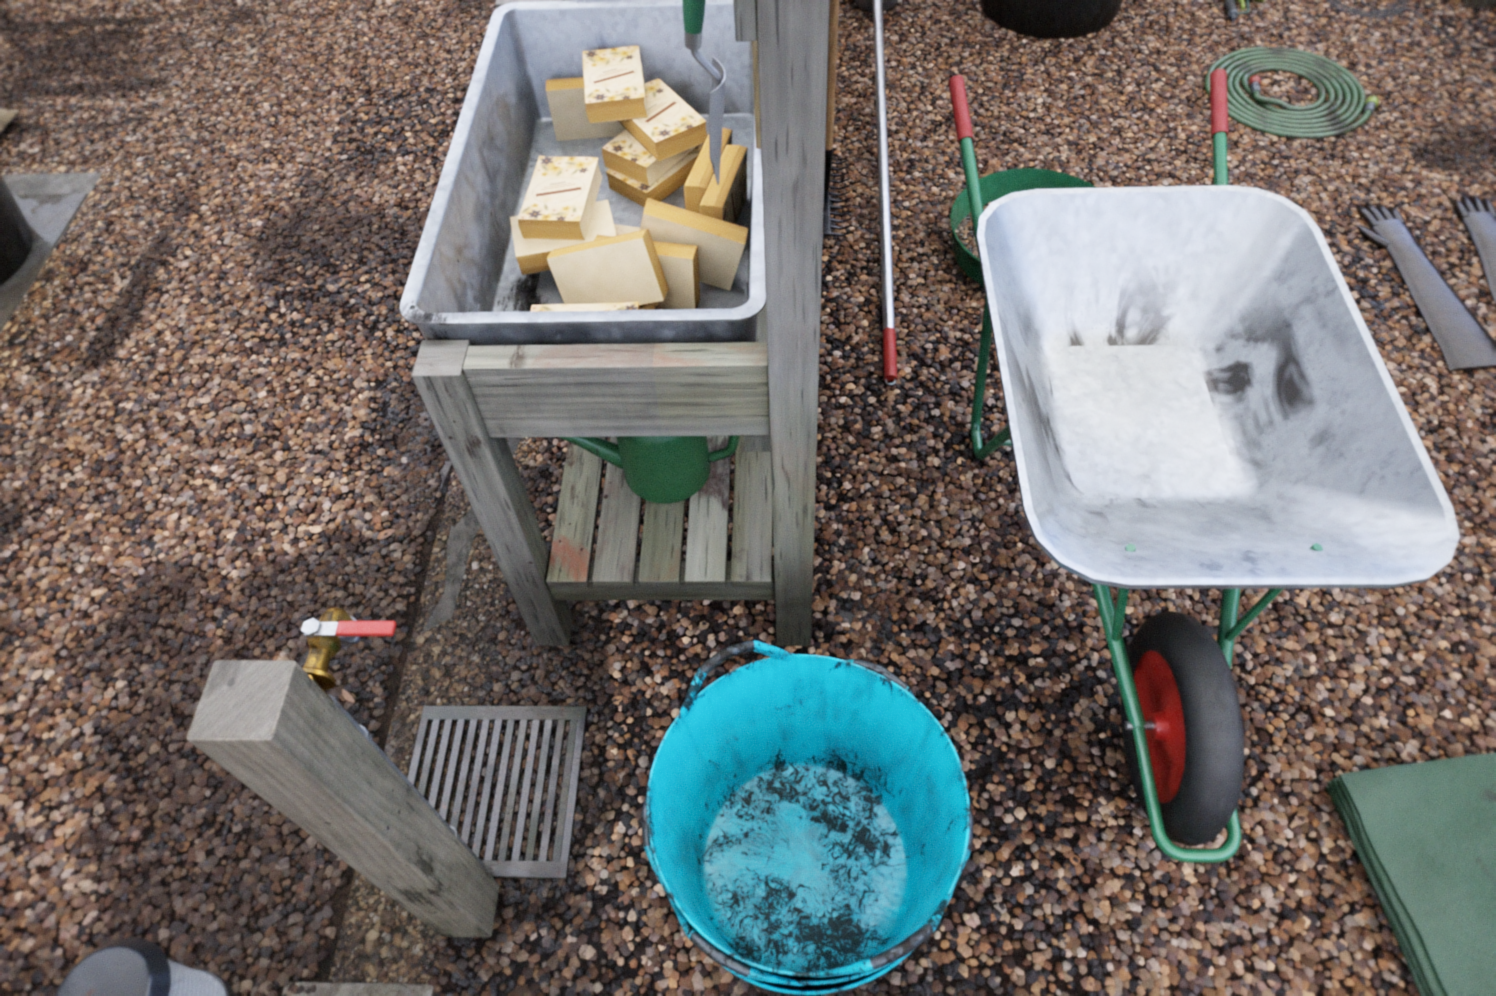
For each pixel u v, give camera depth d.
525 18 1.901
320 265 2.775
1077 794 1.834
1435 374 2.389
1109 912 1.715
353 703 1.999
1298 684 1.942
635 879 1.778
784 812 1.715
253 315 2.666
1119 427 1.878
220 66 3.394
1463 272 2.587
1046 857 1.772
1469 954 1.605
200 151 3.113
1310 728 1.892
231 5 3.629
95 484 2.357
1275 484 1.735
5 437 2.450
